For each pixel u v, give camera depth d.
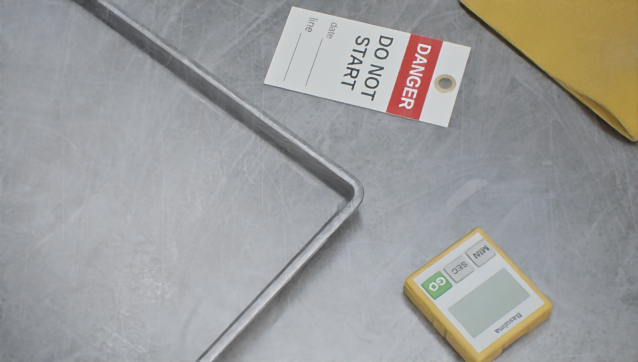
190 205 1.089
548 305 1.025
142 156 1.110
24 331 1.043
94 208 1.090
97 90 1.140
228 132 1.119
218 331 1.040
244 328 1.021
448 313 1.023
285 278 1.035
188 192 1.095
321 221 1.081
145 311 1.048
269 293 1.029
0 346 1.037
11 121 1.128
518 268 1.040
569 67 1.137
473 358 1.009
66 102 1.135
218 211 1.086
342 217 1.057
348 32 1.163
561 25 1.157
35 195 1.096
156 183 1.099
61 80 1.145
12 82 1.145
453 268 1.037
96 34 1.165
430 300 1.029
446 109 1.127
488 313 1.022
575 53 1.143
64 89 1.141
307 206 1.087
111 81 1.144
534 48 1.149
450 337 1.024
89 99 1.136
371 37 1.160
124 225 1.082
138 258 1.069
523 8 1.164
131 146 1.115
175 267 1.065
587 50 1.143
